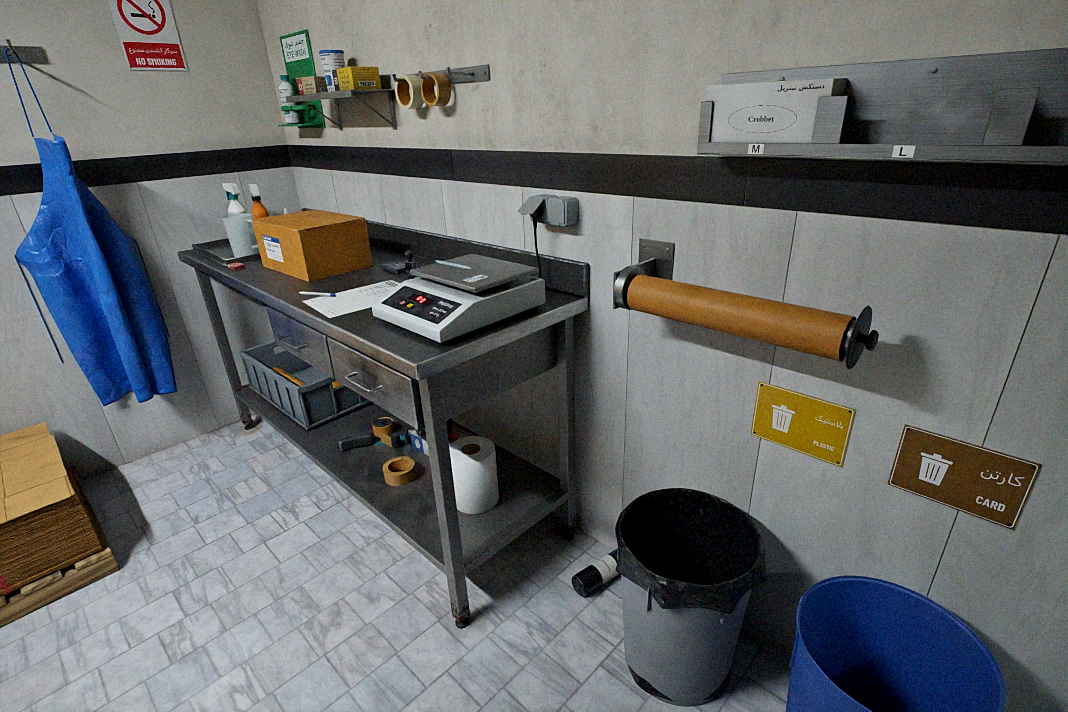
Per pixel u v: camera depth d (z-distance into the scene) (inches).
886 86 37.01
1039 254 34.52
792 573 55.38
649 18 47.00
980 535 42.17
